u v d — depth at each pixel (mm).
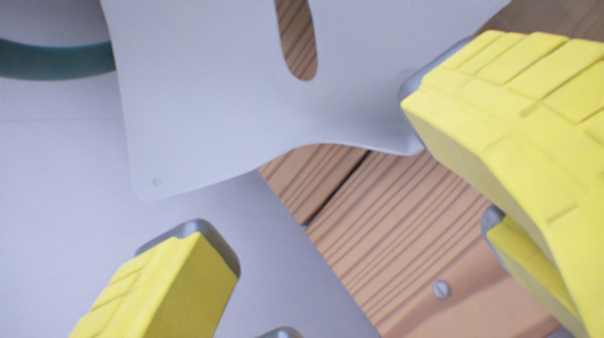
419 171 283
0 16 431
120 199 374
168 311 109
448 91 104
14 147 356
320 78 258
